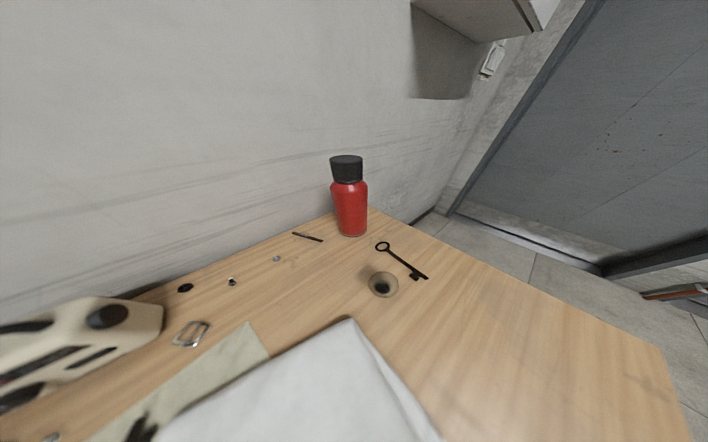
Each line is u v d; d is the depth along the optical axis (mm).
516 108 769
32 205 160
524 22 340
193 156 215
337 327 208
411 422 152
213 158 230
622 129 673
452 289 269
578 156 796
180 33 156
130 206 205
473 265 309
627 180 740
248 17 177
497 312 239
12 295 186
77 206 178
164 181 211
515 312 239
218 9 162
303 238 370
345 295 260
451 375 183
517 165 977
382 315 235
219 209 276
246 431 141
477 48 477
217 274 292
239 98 210
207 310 241
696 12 480
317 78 255
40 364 142
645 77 582
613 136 697
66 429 153
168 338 212
